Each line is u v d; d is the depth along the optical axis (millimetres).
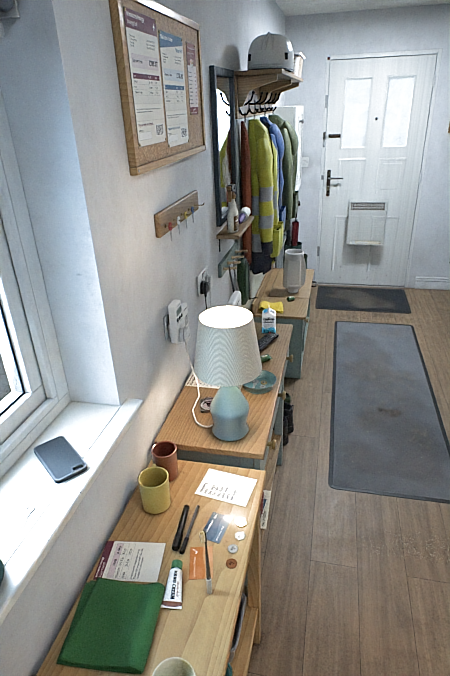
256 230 2689
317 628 1691
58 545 970
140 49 1156
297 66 2915
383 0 3419
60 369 1186
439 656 1592
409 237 4460
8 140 945
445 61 3787
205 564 1081
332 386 3110
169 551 1117
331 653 1613
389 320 4002
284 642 1652
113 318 1148
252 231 2706
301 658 1602
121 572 1070
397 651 1611
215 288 2145
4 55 888
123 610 977
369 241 4520
